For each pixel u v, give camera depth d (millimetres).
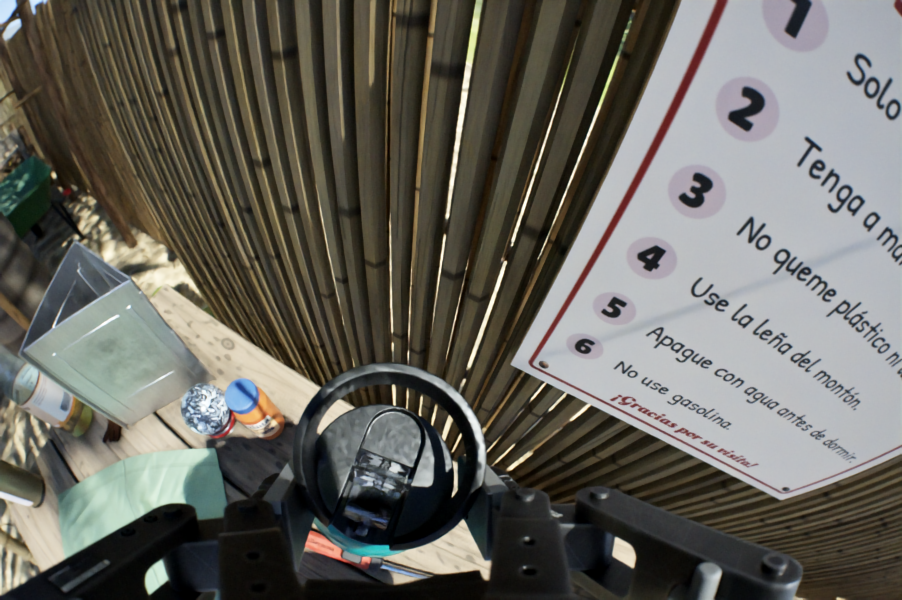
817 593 485
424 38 156
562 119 157
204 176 345
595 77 132
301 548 91
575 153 172
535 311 274
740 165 112
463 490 101
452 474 119
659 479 402
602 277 197
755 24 67
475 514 103
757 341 168
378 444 121
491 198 219
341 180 258
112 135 986
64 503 338
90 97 835
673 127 117
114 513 357
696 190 132
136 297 307
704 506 388
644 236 164
